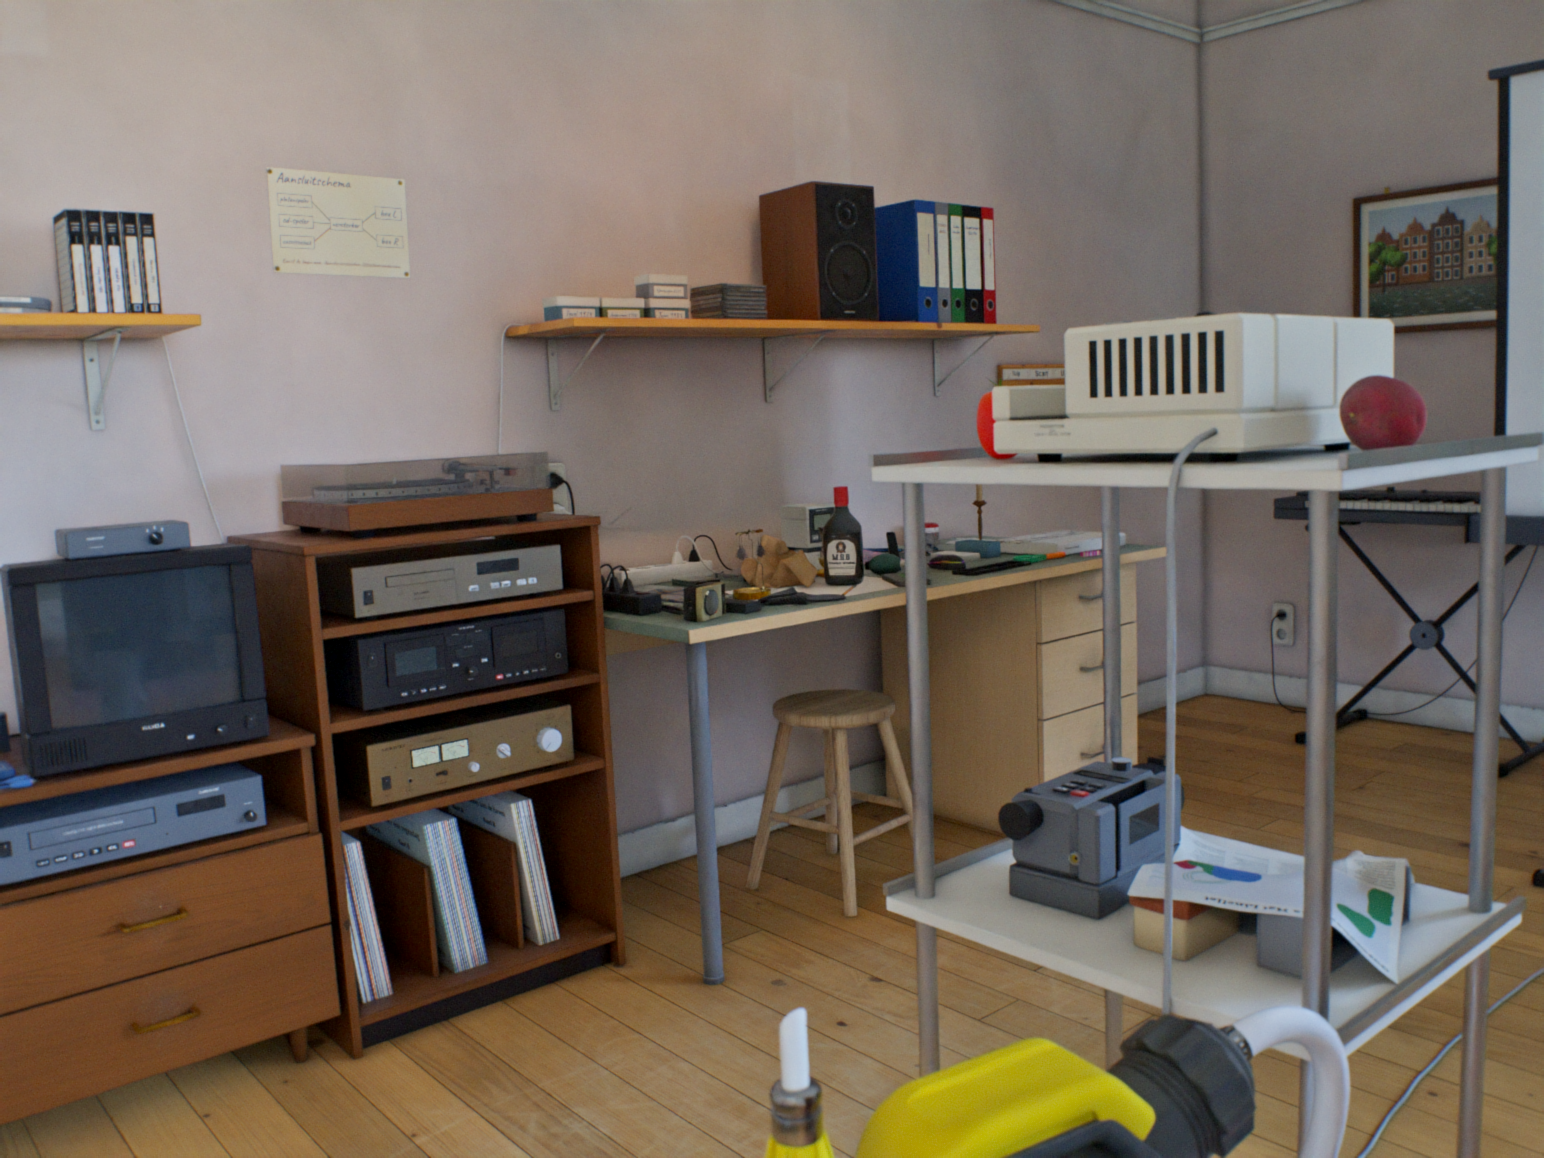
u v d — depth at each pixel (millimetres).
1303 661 4656
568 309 2853
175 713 2117
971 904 1354
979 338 4003
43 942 1996
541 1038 2410
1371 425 1087
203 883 2153
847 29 3565
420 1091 2229
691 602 2540
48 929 2000
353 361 2728
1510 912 1234
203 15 2479
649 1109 2143
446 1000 2496
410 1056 2357
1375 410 1084
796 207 3211
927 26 3766
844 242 3215
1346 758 3996
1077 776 1405
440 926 2535
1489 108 3952
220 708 2158
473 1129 2100
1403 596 4349
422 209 2803
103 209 2391
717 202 3318
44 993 2001
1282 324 1103
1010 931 1279
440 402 2864
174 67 2453
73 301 2213
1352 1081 2116
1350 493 4190
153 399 2475
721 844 3450
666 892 3137
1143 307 4554
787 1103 686
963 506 4008
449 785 2449
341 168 2681
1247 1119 836
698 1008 2508
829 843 3348
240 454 2590
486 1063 2321
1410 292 4201
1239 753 4114
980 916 1320
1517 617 4073
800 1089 692
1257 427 1087
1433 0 4036
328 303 2684
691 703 2543
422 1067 2314
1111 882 1305
